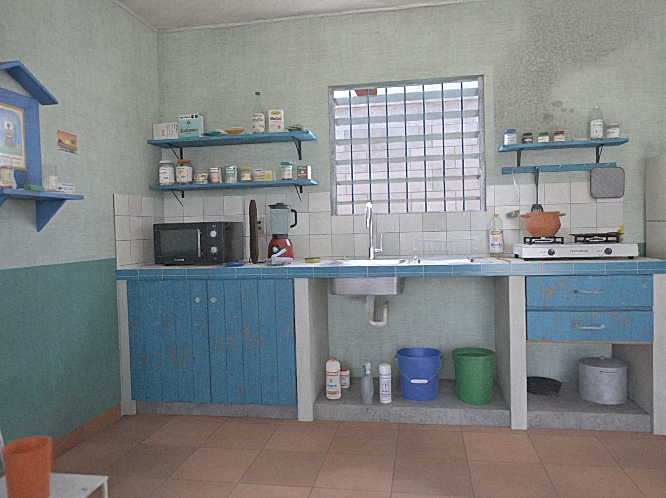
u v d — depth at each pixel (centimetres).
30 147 238.3
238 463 240.1
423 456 242.1
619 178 305.8
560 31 313.6
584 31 311.3
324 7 327.6
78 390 269.3
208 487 218.4
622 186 305.5
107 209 297.6
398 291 286.5
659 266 253.5
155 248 320.5
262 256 350.4
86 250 278.2
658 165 287.3
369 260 324.3
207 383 297.3
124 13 319.1
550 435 261.9
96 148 288.7
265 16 338.9
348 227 339.6
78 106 274.3
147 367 303.4
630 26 306.9
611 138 300.8
